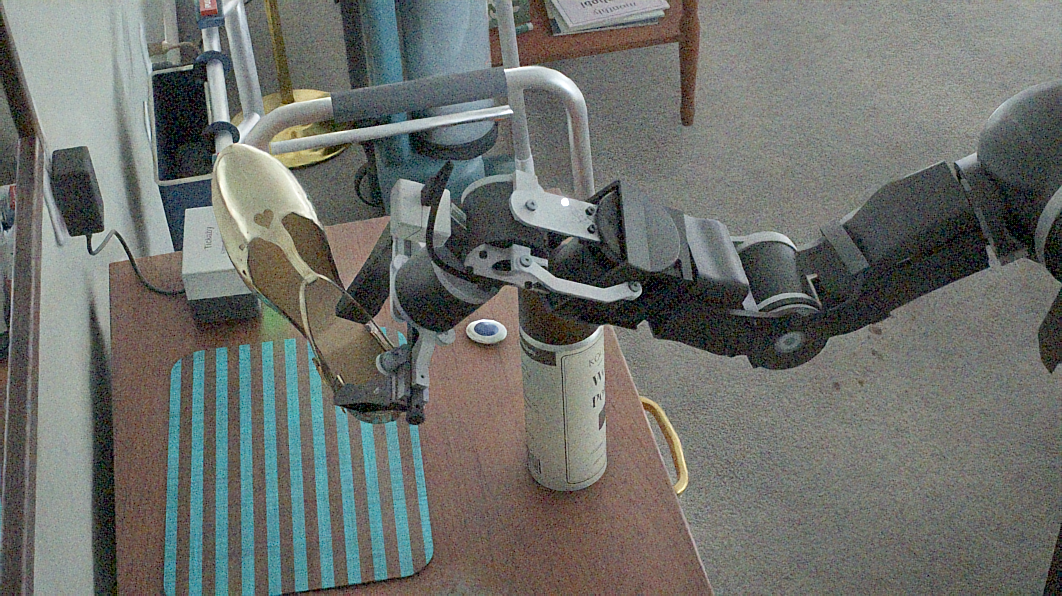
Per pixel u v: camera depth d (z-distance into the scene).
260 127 1.806
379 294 1.187
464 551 1.294
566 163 3.134
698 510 2.455
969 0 3.521
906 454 2.524
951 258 1.104
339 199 3.078
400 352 1.088
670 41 3.066
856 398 2.620
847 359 2.690
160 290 1.546
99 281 1.654
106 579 1.365
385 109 1.815
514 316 1.504
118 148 2.057
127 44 2.440
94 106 1.879
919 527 2.412
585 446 1.307
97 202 1.426
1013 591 2.316
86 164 1.408
